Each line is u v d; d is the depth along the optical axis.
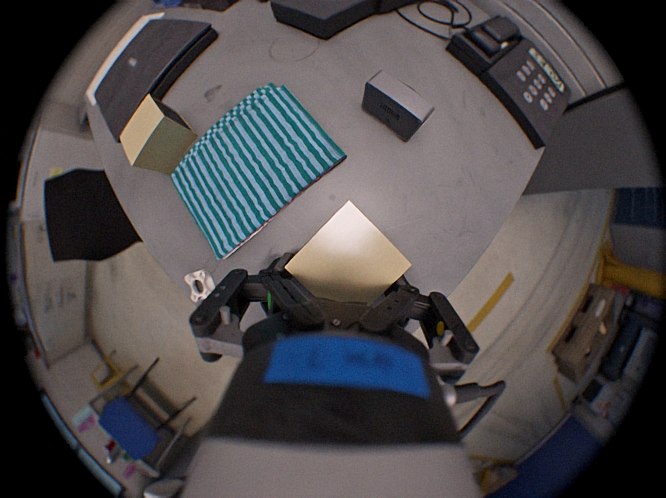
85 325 0.996
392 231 0.199
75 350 0.777
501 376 1.048
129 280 0.999
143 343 1.066
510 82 0.147
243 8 0.155
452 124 0.182
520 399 1.098
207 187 0.186
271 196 0.185
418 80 0.176
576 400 1.176
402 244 0.200
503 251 0.935
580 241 0.909
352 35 0.168
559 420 1.270
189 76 0.174
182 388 1.105
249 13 0.158
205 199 0.188
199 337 0.072
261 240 0.202
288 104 0.177
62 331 0.584
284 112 0.176
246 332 0.078
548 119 0.148
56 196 0.186
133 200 0.197
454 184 0.191
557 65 0.121
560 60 0.105
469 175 0.189
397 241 0.200
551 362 1.050
